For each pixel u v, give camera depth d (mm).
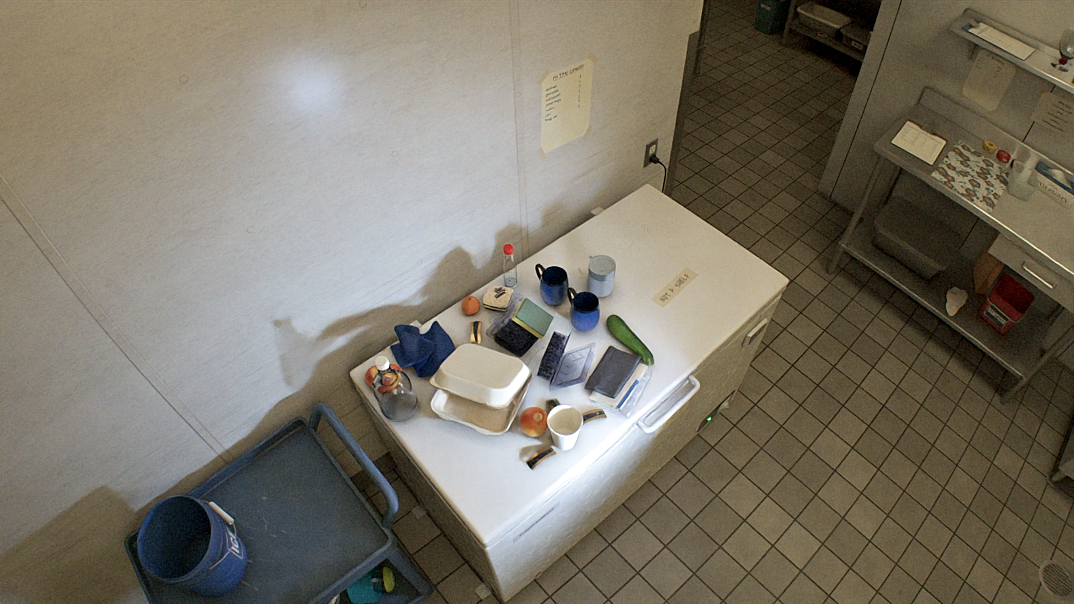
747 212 3382
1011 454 2287
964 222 2779
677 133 2339
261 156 1205
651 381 1655
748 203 3434
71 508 1313
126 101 924
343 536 1506
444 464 1501
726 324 1780
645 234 2039
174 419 1435
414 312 1892
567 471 1485
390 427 1577
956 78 2428
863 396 2555
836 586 2001
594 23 1649
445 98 1462
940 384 2570
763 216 3359
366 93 1296
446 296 1957
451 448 1531
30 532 1246
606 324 1789
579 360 1707
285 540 1491
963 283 2696
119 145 961
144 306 1194
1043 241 1990
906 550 2061
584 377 1669
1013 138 2311
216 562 1279
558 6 1518
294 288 1489
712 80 4384
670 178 2524
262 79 1101
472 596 2049
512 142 1730
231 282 1337
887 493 2235
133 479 1432
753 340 1981
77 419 1201
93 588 1527
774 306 1978
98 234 1023
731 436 2459
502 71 1534
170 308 1249
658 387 1642
